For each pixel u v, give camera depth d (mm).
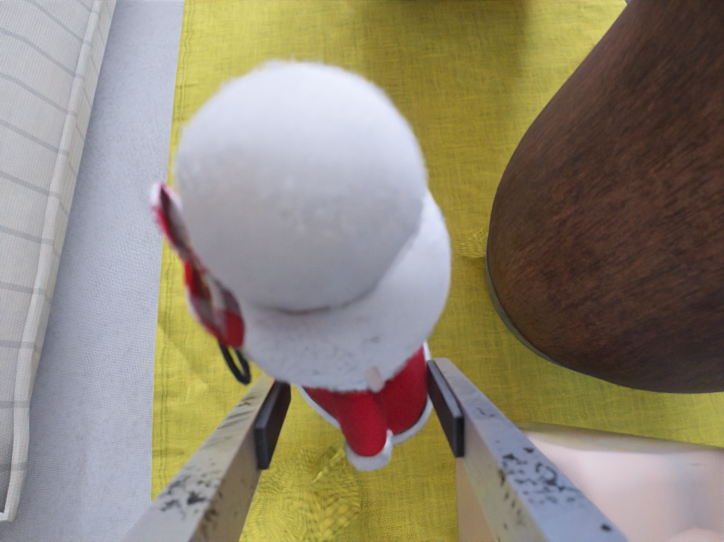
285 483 188
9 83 171
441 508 185
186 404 202
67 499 190
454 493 187
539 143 126
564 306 128
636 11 85
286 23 278
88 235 232
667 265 91
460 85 258
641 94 84
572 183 109
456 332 210
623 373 132
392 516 185
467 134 247
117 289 222
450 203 233
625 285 104
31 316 163
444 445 194
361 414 80
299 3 283
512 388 201
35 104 181
